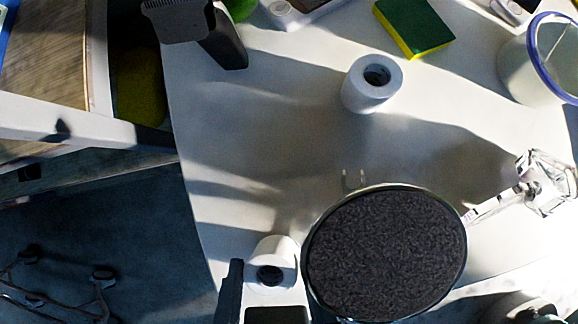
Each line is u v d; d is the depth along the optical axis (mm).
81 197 1249
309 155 312
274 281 251
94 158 671
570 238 292
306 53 312
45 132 190
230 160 316
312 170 312
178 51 320
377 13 297
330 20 310
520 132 298
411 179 306
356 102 266
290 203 313
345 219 157
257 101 315
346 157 310
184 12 152
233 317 177
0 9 233
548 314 332
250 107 315
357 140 309
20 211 1277
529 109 297
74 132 224
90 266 1249
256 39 315
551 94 237
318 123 311
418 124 305
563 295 375
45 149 260
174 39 167
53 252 1263
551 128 294
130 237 1234
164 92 660
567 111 292
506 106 299
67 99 255
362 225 156
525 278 381
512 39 272
